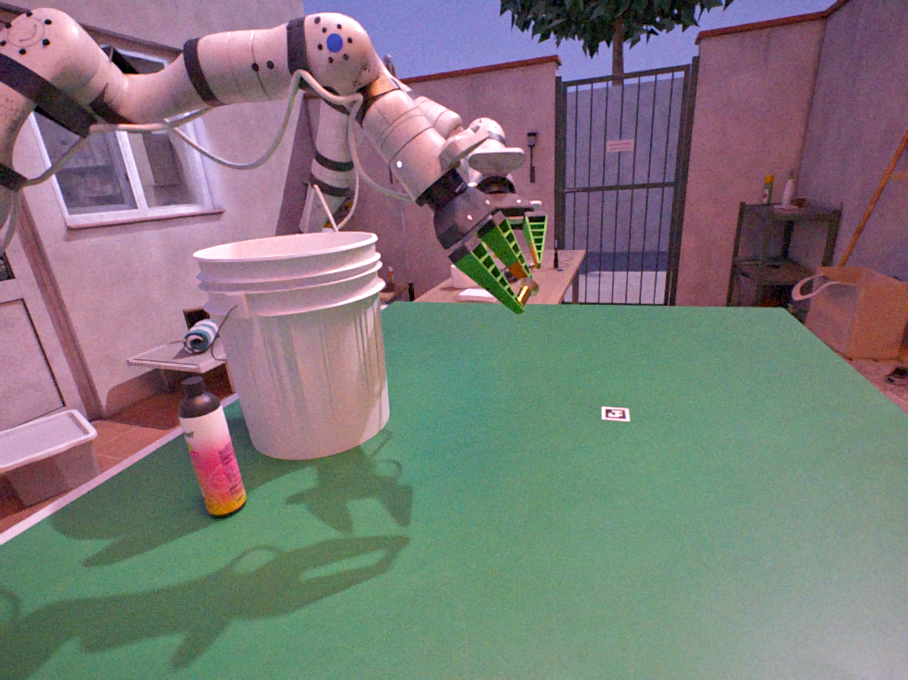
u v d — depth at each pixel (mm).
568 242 7063
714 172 3470
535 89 3680
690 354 1127
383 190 579
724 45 3206
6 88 474
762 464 711
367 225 4579
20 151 2361
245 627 508
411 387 1059
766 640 456
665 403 908
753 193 3434
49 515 715
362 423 837
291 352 735
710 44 3229
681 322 1352
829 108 2859
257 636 496
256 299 702
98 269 2728
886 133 2203
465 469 749
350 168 1052
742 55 3192
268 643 488
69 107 513
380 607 519
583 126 6468
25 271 2443
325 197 1076
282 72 512
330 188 1060
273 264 683
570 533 603
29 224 2448
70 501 750
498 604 512
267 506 697
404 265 4592
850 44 2637
